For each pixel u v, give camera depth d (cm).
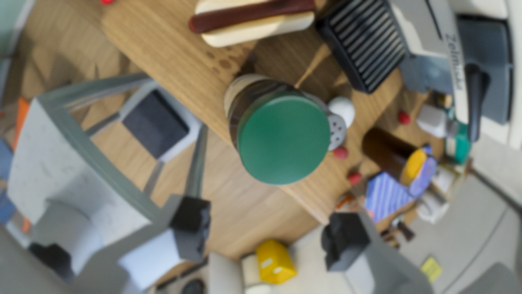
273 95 11.4
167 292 173.8
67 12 77.4
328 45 21.5
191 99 25.0
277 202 150.6
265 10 17.8
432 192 36.6
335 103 23.8
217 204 146.2
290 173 13.0
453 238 29.1
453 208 34.6
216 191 141.0
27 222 45.0
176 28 21.0
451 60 7.2
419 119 28.2
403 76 23.9
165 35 21.3
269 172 12.8
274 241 167.8
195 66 23.3
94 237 29.9
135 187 32.9
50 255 18.6
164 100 93.9
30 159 23.5
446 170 31.2
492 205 19.2
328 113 17.8
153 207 34.0
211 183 137.7
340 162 31.2
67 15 78.4
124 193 29.3
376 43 18.8
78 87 31.2
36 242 18.8
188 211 5.7
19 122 61.3
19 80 87.3
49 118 21.4
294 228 166.9
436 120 23.9
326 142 12.3
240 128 12.1
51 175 25.3
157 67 22.8
